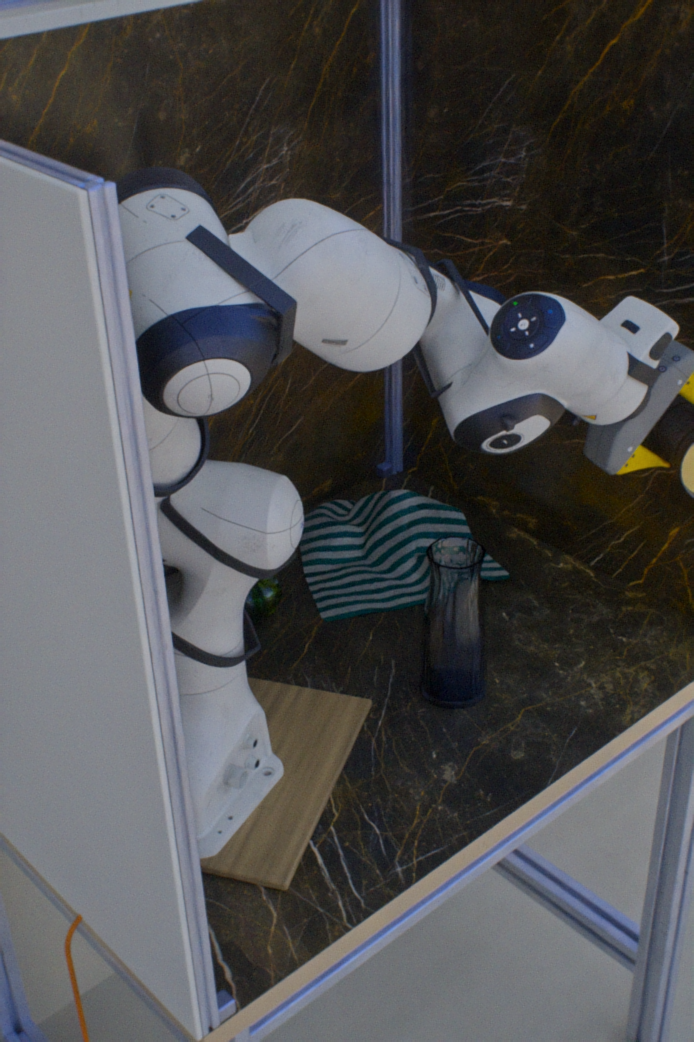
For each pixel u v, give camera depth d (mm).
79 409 875
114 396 841
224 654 1363
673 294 1531
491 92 1623
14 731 1248
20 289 873
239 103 1598
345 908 1315
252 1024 1257
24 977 2104
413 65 1705
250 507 1248
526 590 1768
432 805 1432
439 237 1791
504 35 1573
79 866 1255
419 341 1335
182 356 958
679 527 1662
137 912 1178
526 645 1667
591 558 1806
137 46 1475
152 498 896
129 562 907
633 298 1324
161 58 1501
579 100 1526
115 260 801
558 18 1505
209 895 1335
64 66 1425
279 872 1345
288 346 1038
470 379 1260
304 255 1006
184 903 1098
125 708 1015
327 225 1016
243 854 1367
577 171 1568
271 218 1023
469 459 1921
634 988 2015
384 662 1647
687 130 1433
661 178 1482
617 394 1281
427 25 1660
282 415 1856
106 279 802
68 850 1262
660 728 1614
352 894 1330
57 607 1042
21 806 1325
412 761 1493
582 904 2061
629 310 1317
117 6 1190
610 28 1457
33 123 1427
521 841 1481
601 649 1654
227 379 979
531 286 1696
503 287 1735
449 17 1628
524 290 1708
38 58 1402
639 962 1980
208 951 1146
